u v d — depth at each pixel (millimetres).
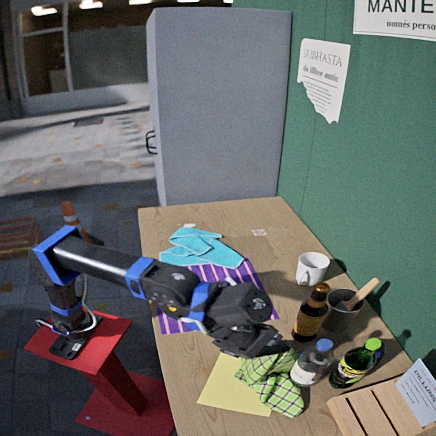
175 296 465
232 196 1480
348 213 976
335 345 781
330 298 823
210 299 492
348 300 830
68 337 806
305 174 1211
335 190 1027
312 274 938
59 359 768
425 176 641
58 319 738
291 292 957
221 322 476
